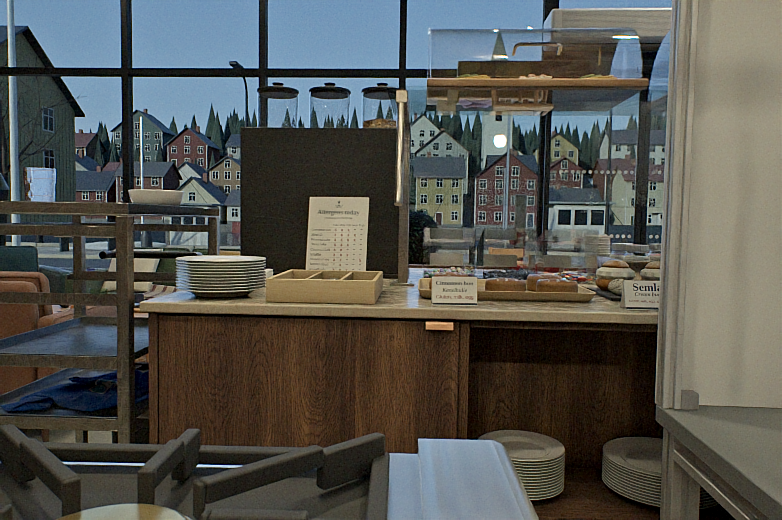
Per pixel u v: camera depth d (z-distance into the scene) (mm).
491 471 424
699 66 1050
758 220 1058
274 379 1191
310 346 1183
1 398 1412
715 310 1072
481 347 1450
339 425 1190
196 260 1218
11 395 1445
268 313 1172
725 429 957
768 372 1072
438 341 1169
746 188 1057
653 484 1237
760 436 929
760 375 1074
